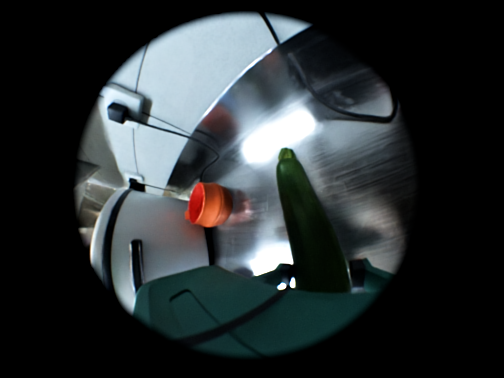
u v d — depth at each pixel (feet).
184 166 0.990
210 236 0.744
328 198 0.304
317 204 0.252
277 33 0.180
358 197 0.232
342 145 0.290
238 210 0.596
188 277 0.189
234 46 0.242
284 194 0.310
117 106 0.248
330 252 0.171
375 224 0.174
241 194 0.608
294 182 0.294
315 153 0.365
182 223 0.633
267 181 0.504
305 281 0.170
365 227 0.195
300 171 0.305
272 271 0.236
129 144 0.606
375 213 0.181
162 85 0.331
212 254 0.682
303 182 0.286
